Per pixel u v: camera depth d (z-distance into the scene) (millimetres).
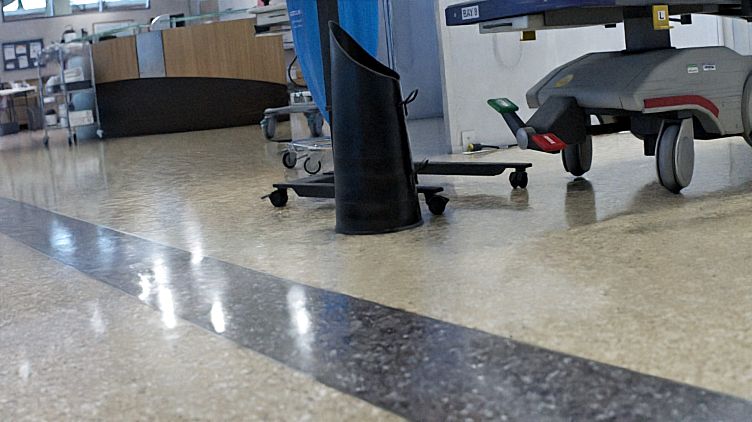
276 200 2943
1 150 8963
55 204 3650
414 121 6394
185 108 8100
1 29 15704
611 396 1085
